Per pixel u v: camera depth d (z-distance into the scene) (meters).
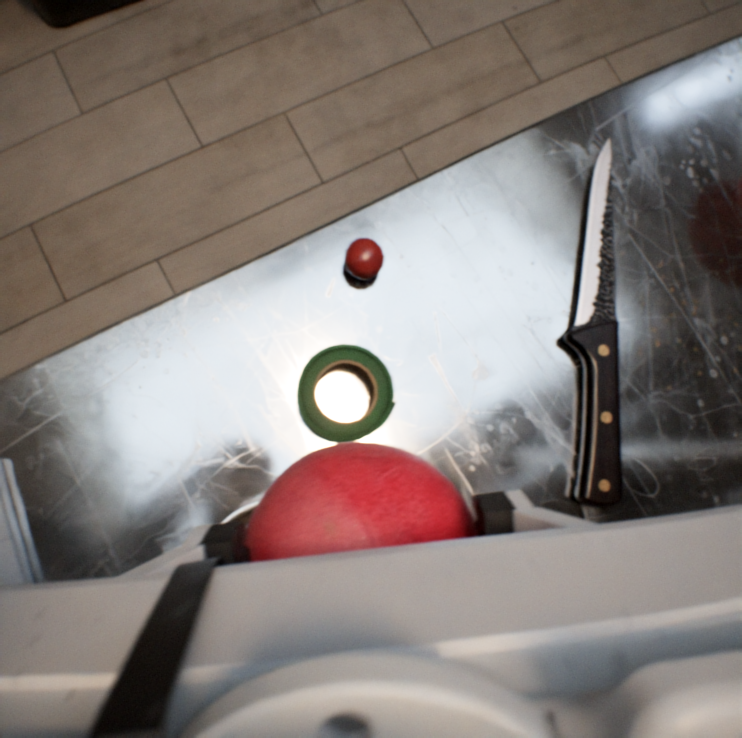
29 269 1.273
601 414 0.420
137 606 0.117
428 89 1.456
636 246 0.463
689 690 0.063
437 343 0.432
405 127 1.431
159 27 1.405
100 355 0.403
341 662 0.072
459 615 0.103
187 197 1.340
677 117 0.489
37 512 0.382
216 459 0.400
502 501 0.171
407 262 0.440
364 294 0.432
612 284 0.446
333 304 0.428
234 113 1.388
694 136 0.488
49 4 1.283
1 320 1.248
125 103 1.362
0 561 0.361
